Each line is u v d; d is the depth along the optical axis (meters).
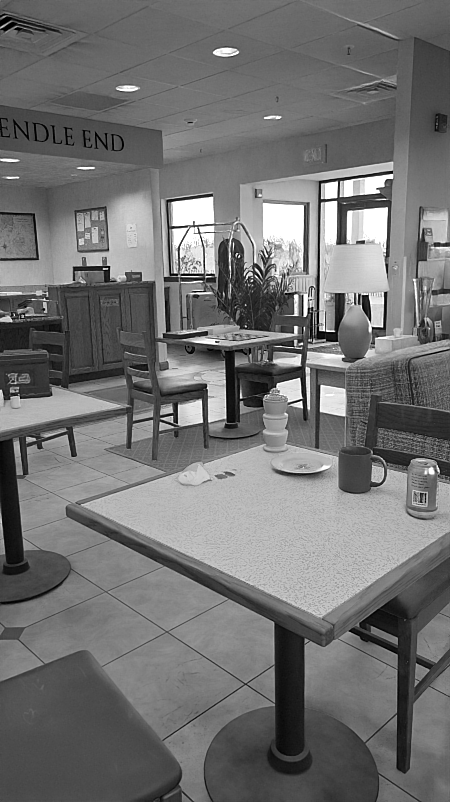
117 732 1.137
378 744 1.740
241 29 4.076
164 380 4.444
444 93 4.683
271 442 1.855
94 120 6.538
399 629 1.561
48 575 2.653
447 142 4.814
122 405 2.519
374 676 2.014
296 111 6.374
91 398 2.662
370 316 7.687
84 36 4.160
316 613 1.017
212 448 4.463
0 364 2.632
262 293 5.454
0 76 4.996
